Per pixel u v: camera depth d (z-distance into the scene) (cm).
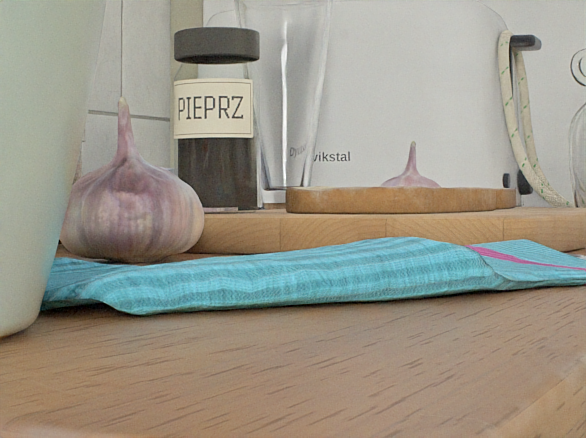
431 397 14.9
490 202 58.8
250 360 18.5
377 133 89.5
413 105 88.5
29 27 19.1
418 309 26.4
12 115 19.2
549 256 36.5
